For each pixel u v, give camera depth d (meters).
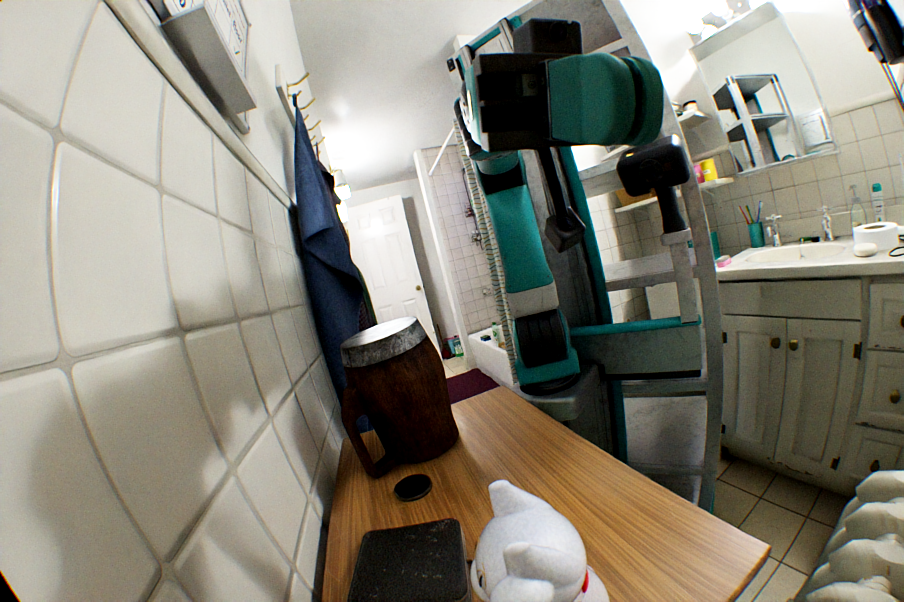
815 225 0.673
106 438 0.067
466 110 0.244
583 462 0.279
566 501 0.232
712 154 1.056
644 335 0.565
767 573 0.350
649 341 0.560
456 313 3.004
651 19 1.026
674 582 0.112
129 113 0.106
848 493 0.339
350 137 2.237
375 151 2.659
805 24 0.400
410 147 2.806
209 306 0.209
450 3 1.108
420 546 0.196
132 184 0.118
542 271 0.579
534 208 0.739
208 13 0.138
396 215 3.505
